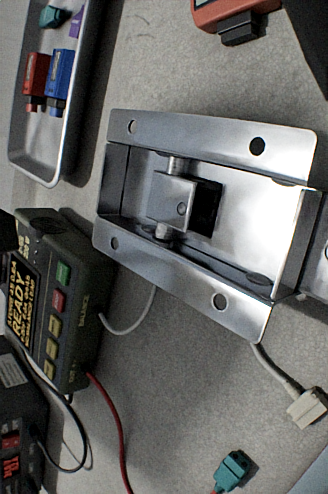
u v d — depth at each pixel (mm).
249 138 133
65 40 302
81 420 346
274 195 147
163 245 179
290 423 171
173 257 171
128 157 218
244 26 162
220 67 186
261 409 184
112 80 260
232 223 164
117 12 250
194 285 162
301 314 164
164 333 239
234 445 200
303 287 143
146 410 262
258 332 138
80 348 280
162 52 218
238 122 136
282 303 172
